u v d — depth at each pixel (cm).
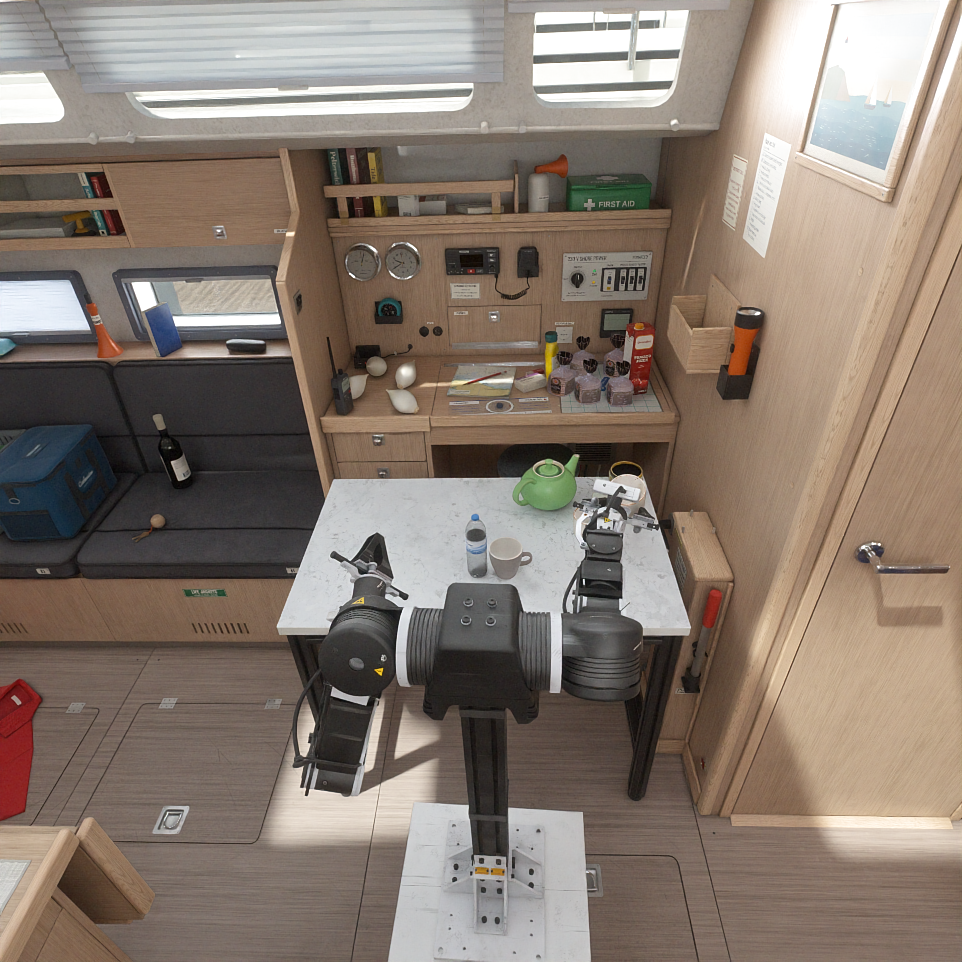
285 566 204.3
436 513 169.8
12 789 188.6
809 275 109.6
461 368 223.5
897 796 166.4
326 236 204.8
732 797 168.8
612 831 173.3
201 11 130.3
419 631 77.5
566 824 129.8
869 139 90.4
